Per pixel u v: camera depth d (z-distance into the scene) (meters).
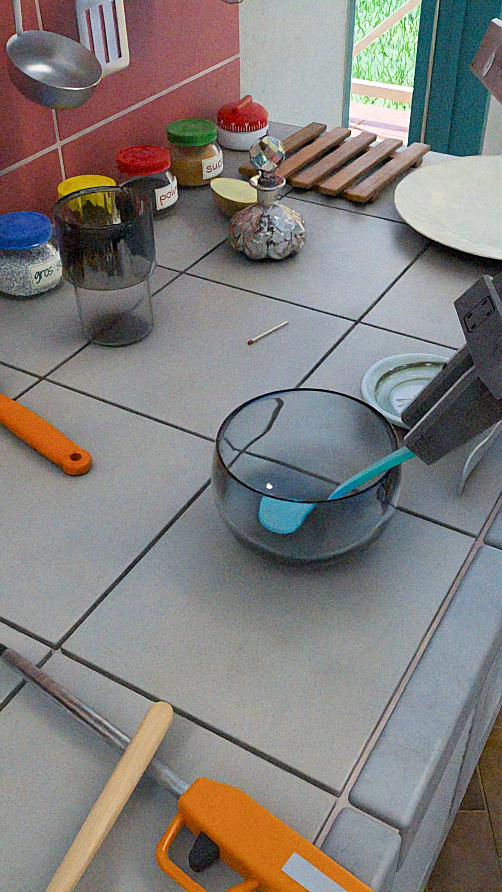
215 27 1.091
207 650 0.508
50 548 0.573
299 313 0.799
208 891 0.402
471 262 0.872
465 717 0.509
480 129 2.283
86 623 0.524
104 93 0.950
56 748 0.460
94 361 0.742
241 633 0.517
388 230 0.929
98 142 0.967
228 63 1.141
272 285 0.840
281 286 0.839
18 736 0.466
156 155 0.936
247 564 0.560
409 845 0.459
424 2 2.169
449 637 0.513
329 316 0.795
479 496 0.607
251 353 0.749
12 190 0.876
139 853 0.416
